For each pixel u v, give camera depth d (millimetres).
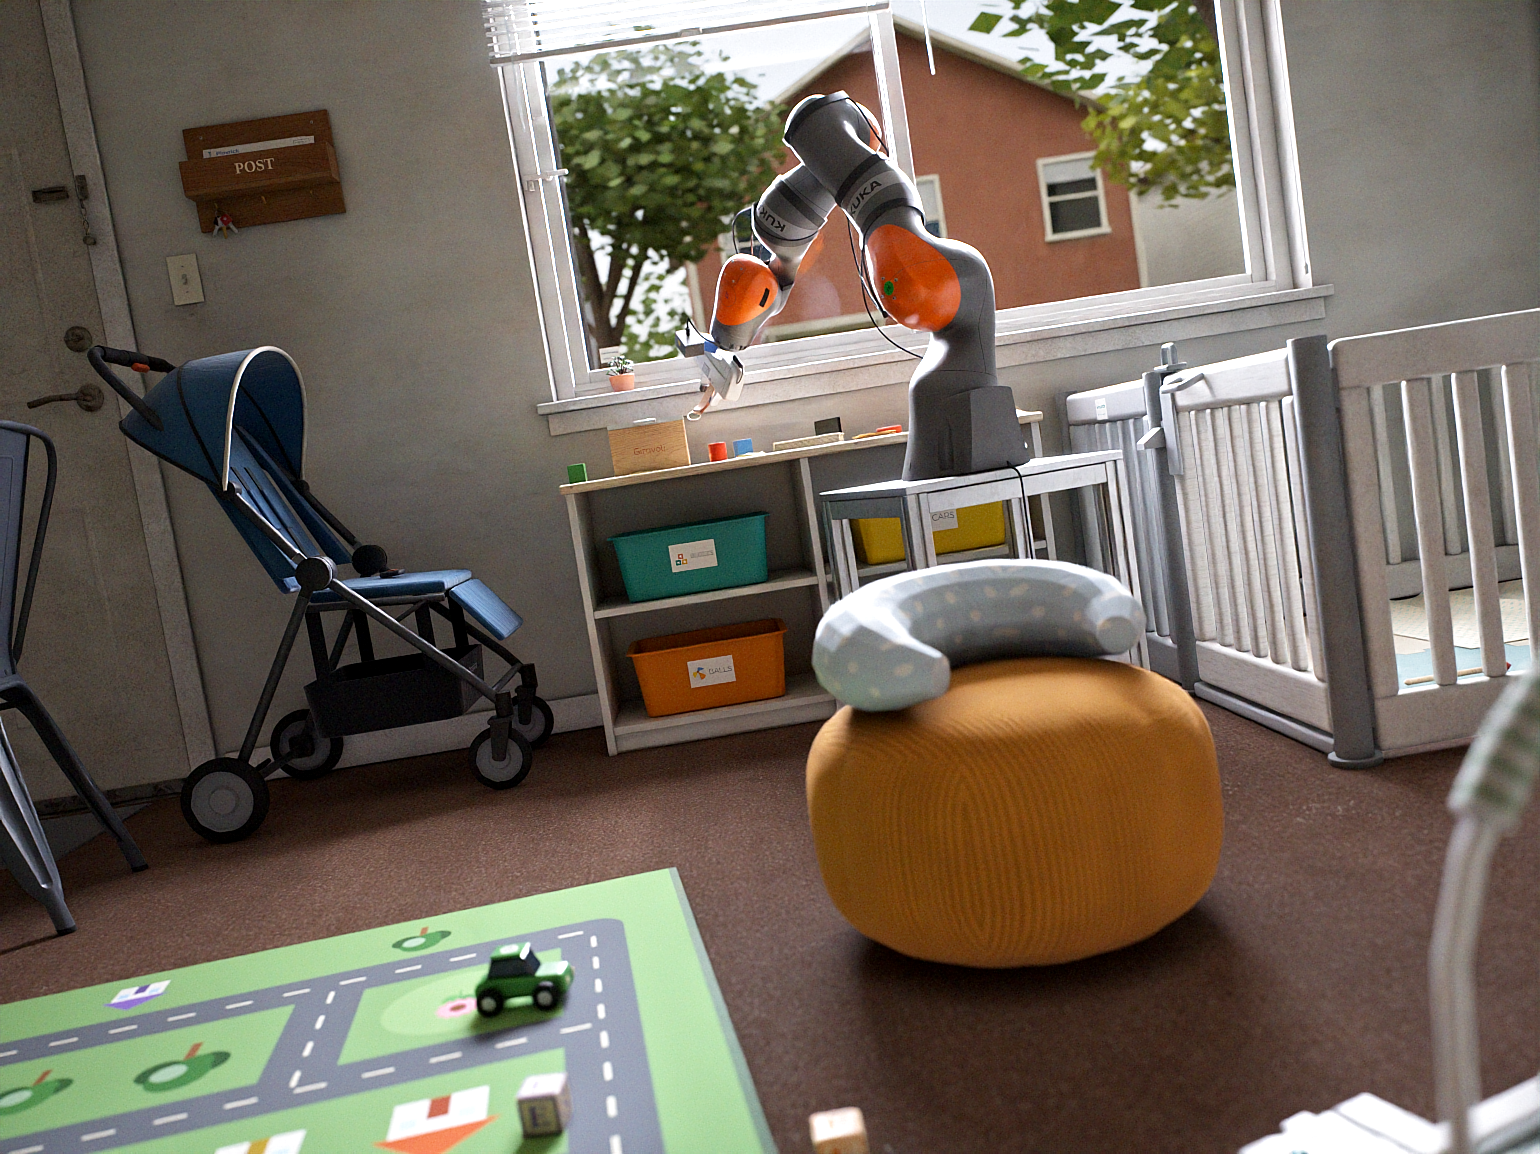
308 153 2920
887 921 1328
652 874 1870
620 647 3070
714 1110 1149
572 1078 1256
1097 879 1250
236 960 1772
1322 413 1831
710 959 1522
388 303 3029
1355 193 3131
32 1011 1693
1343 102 3112
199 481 3038
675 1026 1339
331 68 2979
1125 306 3218
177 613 3044
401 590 2602
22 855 2039
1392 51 3108
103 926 2061
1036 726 1283
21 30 2942
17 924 2153
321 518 3060
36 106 2957
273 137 2973
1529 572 1885
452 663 2567
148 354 3009
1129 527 2353
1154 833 1267
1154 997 1248
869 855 1324
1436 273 3157
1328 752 1950
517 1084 1261
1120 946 1309
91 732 3078
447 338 3043
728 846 1969
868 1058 1214
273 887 2137
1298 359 1835
